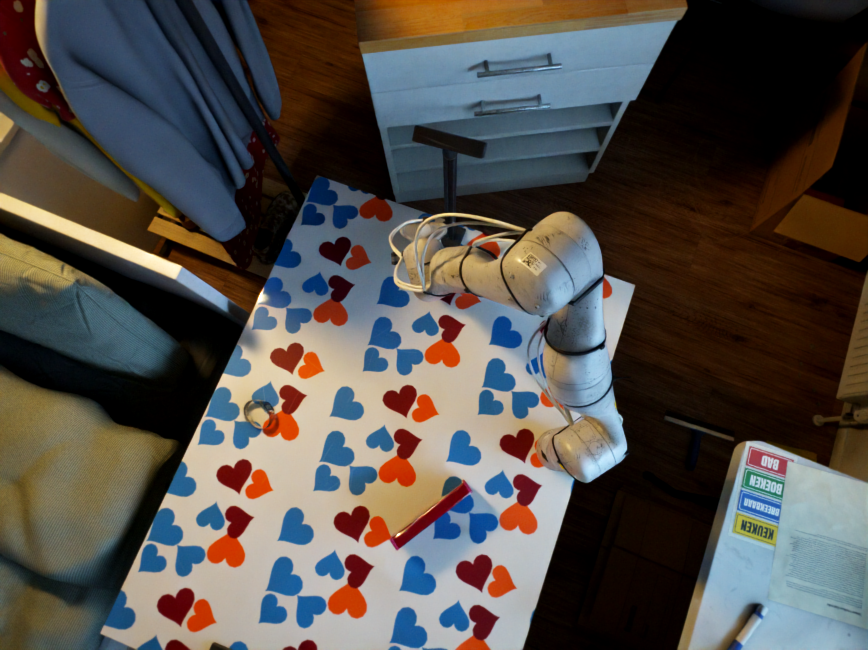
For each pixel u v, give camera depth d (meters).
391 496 1.174
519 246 0.597
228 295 2.051
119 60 0.863
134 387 1.414
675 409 1.946
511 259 0.593
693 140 2.193
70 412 1.259
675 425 1.933
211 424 1.211
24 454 1.204
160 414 1.397
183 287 1.143
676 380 1.970
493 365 1.239
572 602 1.802
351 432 1.205
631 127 2.208
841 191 2.135
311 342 1.253
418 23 1.228
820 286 2.050
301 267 1.295
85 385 1.415
